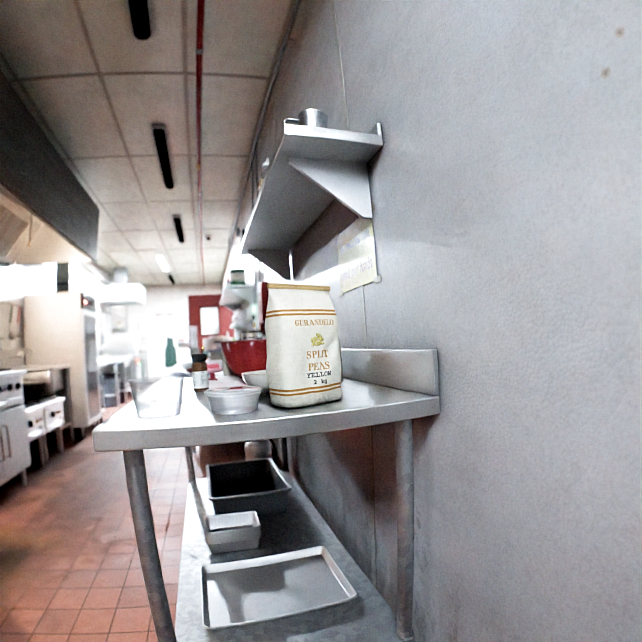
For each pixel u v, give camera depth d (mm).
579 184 415
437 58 676
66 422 3726
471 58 579
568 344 454
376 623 822
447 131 683
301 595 972
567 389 455
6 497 2032
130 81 2168
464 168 648
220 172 3827
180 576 1064
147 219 5007
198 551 1237
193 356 1058
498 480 586
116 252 6518
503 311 581
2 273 3280
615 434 376
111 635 978
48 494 2187
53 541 1573
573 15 362
